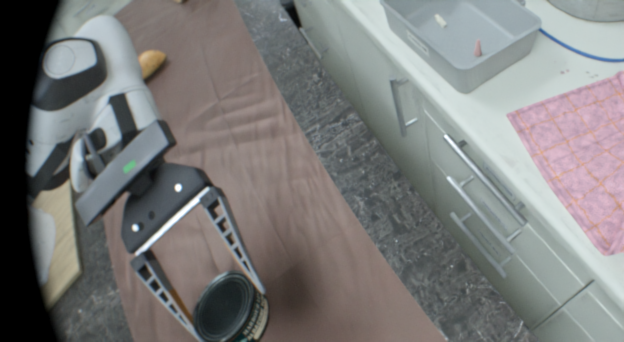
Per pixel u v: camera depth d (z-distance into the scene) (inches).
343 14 31.61
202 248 19.70
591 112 21.33
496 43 23.30
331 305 19.05
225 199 13.62
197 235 20.02
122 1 44.80
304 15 45.97
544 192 19.30
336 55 42.63
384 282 19.79
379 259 20.31
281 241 20.35
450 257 20.60
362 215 21.36
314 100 24.61
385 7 21.25
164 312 17.63
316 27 43.63
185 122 23.53
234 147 22.80
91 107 10.09
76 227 19.02
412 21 23.93
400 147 41.57
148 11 29.74
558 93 21.98
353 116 24.15
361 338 18.42
